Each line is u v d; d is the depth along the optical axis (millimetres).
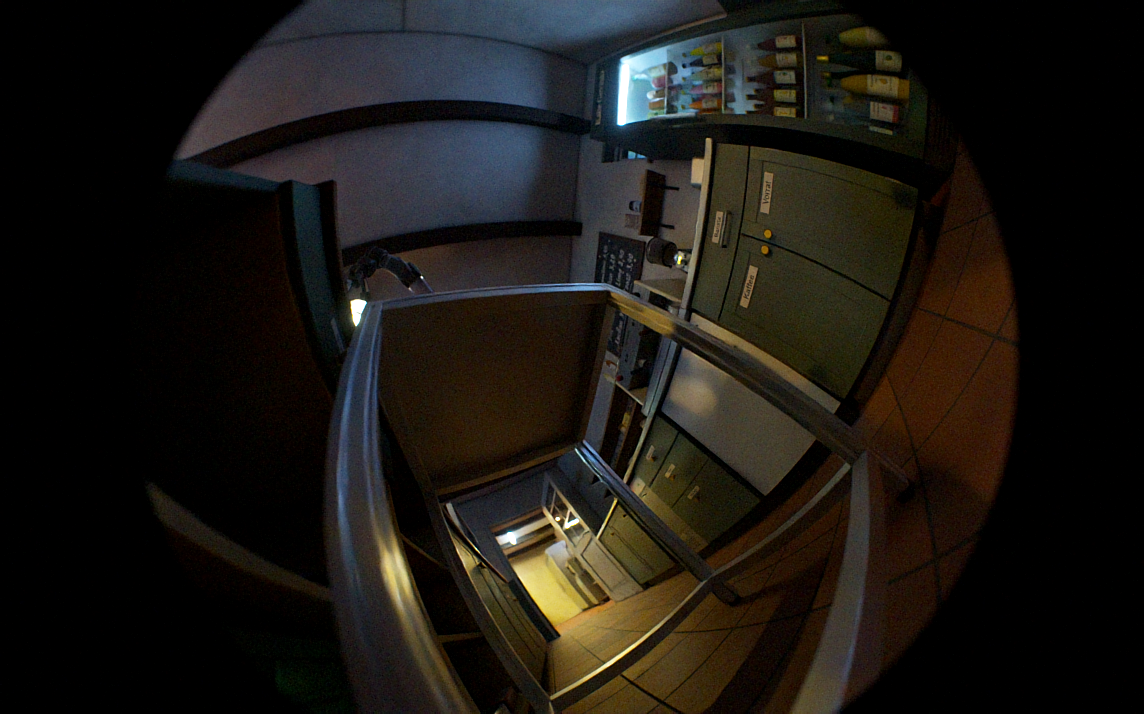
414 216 1646
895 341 360
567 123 1719
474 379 588
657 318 533
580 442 919
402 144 1233
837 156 367
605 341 725
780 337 725
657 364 1360
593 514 3801
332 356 312
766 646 145
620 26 791
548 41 1050
